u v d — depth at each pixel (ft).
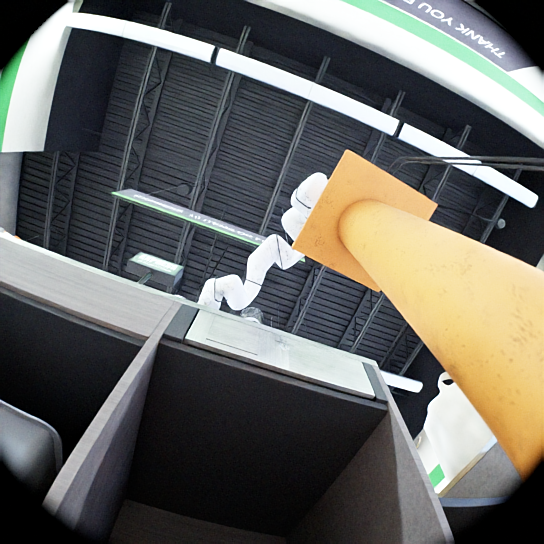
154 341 1.702
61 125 13.203
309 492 2.257
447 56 9.127
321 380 1.925
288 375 1.922
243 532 2.480
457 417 2.936
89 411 1.877
